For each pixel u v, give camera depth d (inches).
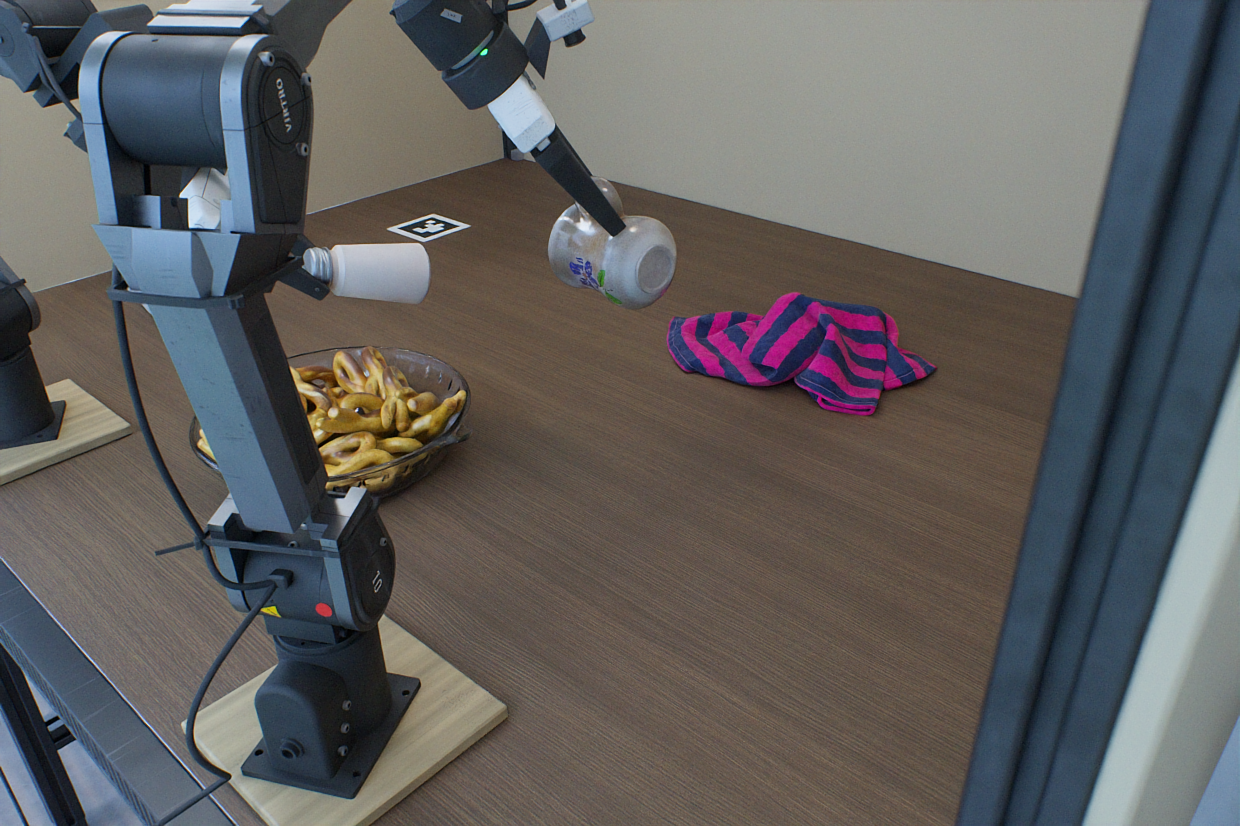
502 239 59.37
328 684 23.45
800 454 37.74
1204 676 7.06
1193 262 4.78
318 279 33.52
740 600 30.46
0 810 66.22
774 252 56.69
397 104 66.67
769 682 27.45
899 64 51.95
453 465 37.48
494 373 44.06
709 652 28.51
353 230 61.26
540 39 28.04
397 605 30.53
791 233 59.44
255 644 29.12
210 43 16.96
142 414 19.56
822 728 25.98
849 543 32.87
